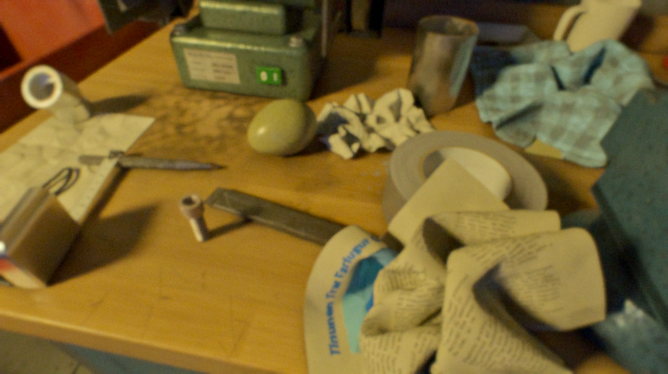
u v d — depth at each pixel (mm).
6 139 386
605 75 453
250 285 266
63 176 345
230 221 312
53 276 266
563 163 390
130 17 408
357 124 398
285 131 342
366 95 486
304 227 294
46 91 394
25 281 248
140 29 682
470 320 169
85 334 241
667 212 223
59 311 246
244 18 429
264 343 235
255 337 238
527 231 217
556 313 198
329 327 242
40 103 376
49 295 255
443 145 326
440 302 198
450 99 446
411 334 184
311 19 486
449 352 170
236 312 250
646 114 271
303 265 281
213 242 294
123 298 255
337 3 680
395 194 287
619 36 555
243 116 435
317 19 487
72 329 239
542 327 207
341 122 411
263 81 437
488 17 649
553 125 401
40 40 845
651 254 230
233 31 443
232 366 231
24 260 237
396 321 205
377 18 505
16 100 470
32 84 382
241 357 228
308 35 442
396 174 293
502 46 628
